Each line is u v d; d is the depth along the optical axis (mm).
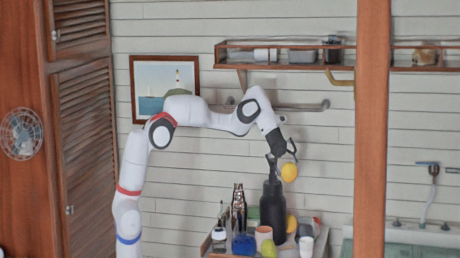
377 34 871
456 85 2641
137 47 3048
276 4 2804
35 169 2599
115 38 3074
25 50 2503
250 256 2560
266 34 2844
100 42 2931
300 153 2904
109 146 3069
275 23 2822
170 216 3173
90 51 2840
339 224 2914
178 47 2984
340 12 2727
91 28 2865
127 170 2514
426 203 2699
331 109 2821
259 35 2855
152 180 3165
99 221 2984
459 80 2634
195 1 2917
